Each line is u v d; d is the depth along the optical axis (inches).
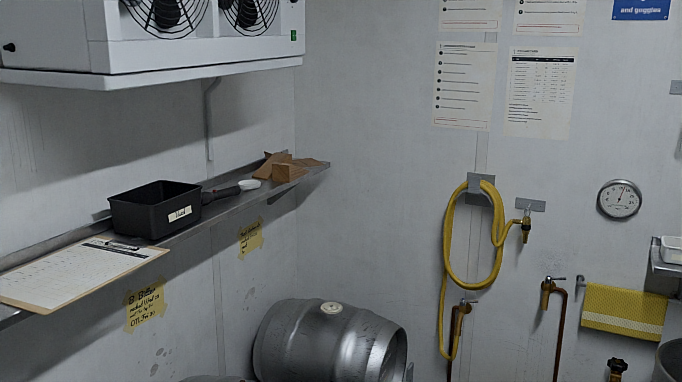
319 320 79.44
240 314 83.39
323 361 76.26
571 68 71.60
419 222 85.88
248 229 82.34
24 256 48.51
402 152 84.18
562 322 79.52
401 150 84.16
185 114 67.02
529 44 73.06
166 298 68.11
